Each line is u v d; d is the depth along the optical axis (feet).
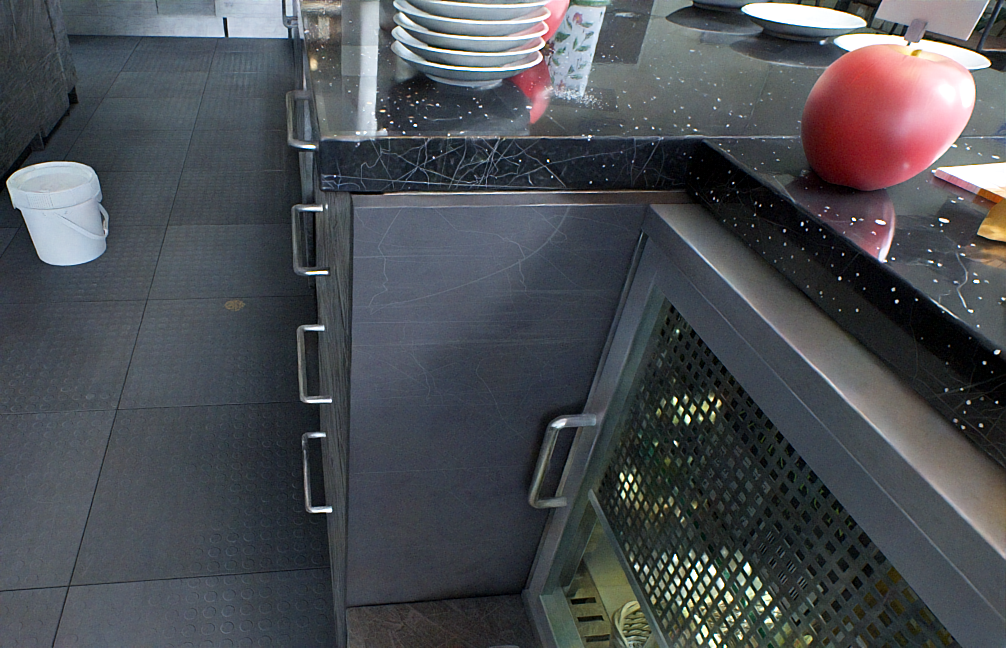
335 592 3.141
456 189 1.397
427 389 1.674
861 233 1.048
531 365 1.660
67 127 10.002
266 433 5.070
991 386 0.822
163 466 4.768
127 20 14.341
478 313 1.537
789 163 1.277
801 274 1.123
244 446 4.954
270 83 12.155
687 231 1.298
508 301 1.524
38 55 9.023
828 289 1.067
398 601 2.307
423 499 1.958
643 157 1.395
